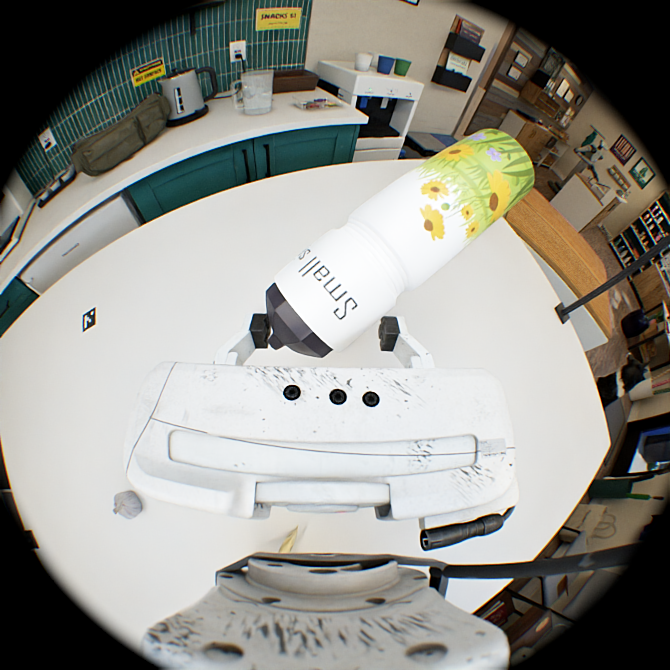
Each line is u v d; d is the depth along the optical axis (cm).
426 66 82.5
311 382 11.9
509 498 9.5
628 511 66.9
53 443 30.1
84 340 39.4
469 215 12.1
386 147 104.6
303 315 12.8
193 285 47.1
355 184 62.7
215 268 49.0
